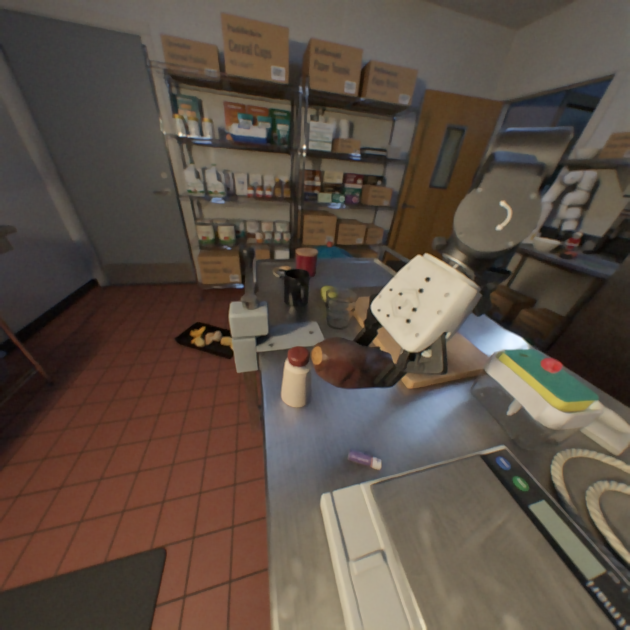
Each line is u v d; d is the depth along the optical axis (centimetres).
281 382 45.8
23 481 101.4
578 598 21.3
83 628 70.8
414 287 27.5
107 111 185.8
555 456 36.3
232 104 192.7
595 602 21.9
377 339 56.8
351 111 224.2
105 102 182.9
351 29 193.8
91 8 158.2
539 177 16.9
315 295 78.9
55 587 77.0
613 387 120.5
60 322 196.1
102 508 95.7
